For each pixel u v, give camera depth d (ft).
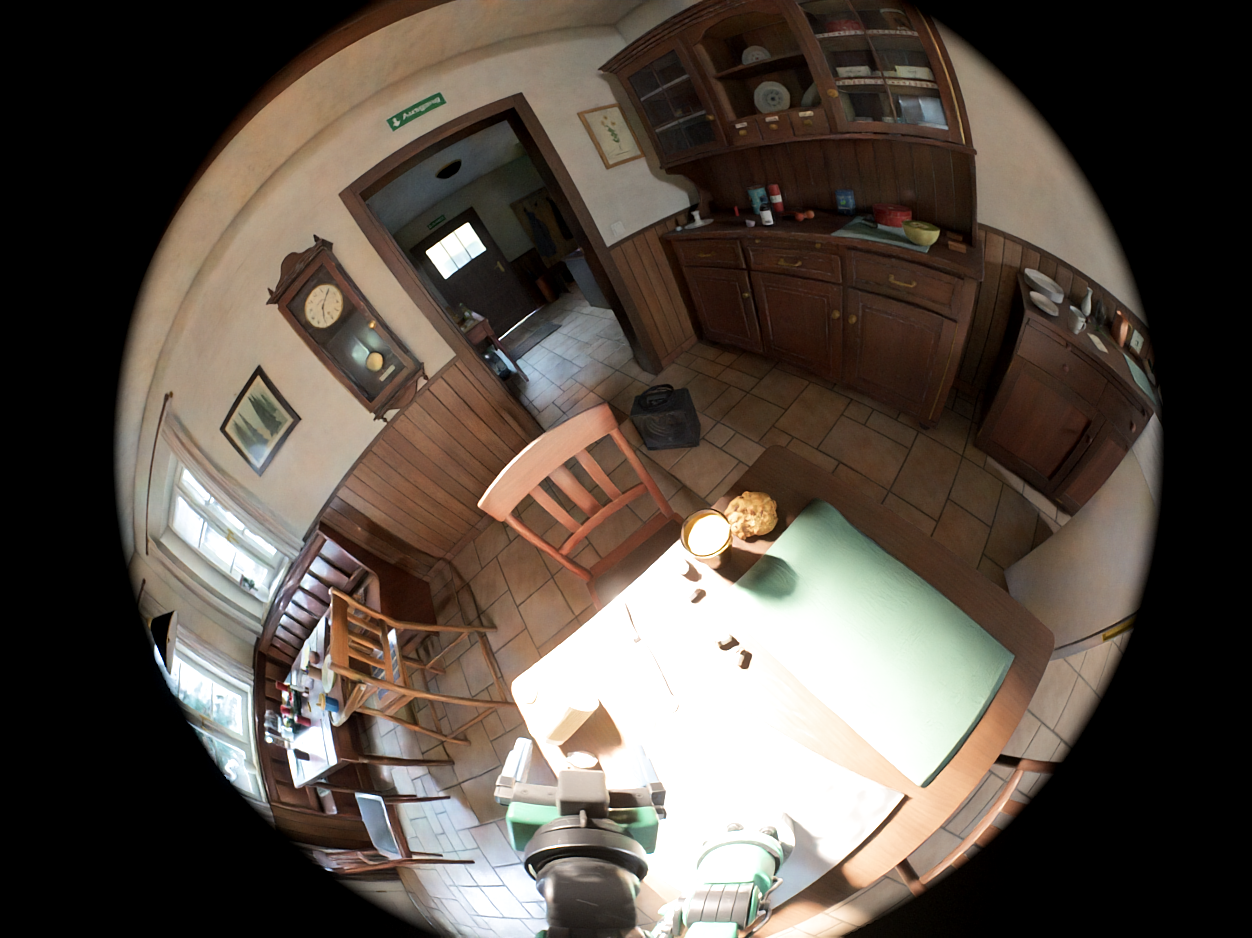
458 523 6.013
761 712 1.133
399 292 3.547
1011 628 0.640
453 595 5.568
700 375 6.768
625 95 3.455
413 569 5.706
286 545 3.280
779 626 1.367
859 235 2.704
